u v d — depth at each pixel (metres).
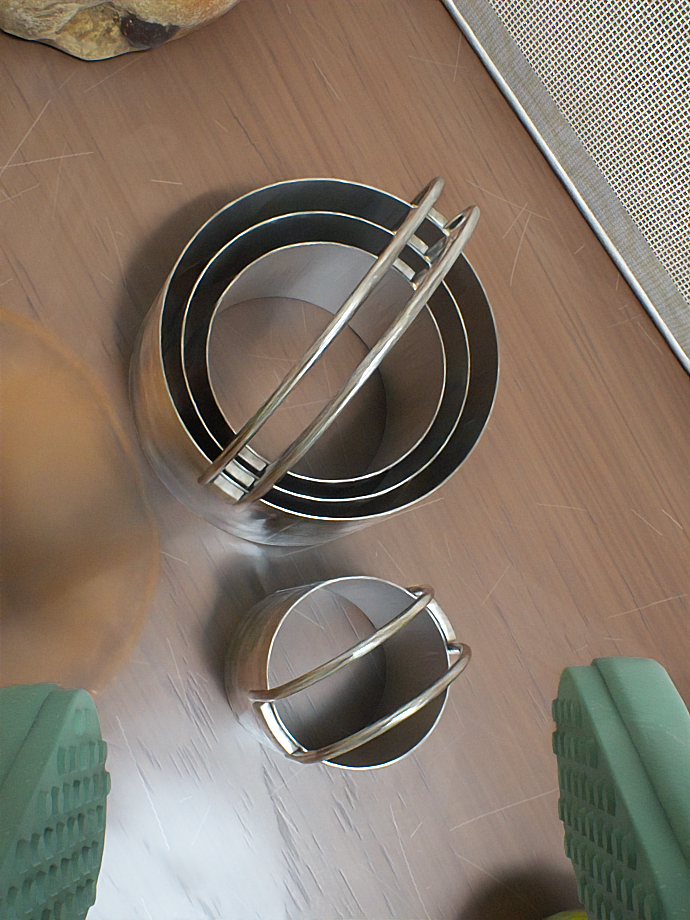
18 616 0.324
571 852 0.137
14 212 0.341
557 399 0.378
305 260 0.322
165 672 0.333
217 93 0.363
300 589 0.309
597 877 0.121
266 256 0.304
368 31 0.380
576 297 0.385
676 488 0.384
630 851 0.106
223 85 0.364
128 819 0.324
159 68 0.360
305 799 0.338
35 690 0.137
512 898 0.349
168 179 0.355
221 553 0.342
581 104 0.367
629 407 0.384
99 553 0.332
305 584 0.347
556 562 0.369
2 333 0.335
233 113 0.364
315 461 0.354
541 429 0.374
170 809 0.327
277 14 0.373
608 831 0.116
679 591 0.378
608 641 0.369
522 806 0.354
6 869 0.108
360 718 0.345
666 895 0.098
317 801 0.338
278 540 0.336
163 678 0.332
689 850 0.102
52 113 0.349
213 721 0.334
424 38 0.385
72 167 0.348
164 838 0.326
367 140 0.374
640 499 0.380
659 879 0.100
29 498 0.330
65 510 0.332
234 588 0.341
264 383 0.353
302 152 0.368
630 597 0.374
